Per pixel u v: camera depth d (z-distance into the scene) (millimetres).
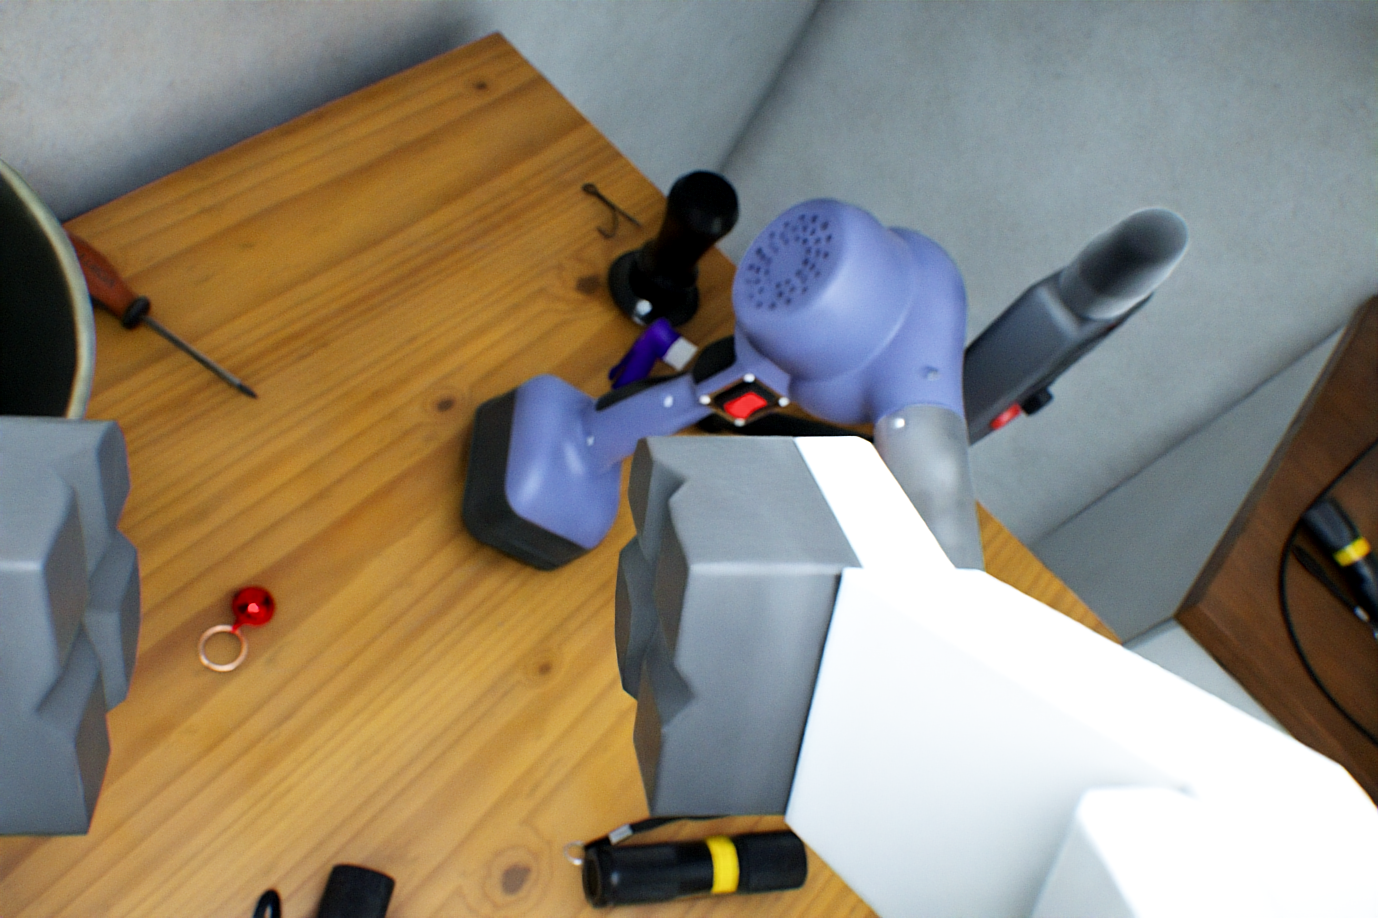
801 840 569
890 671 61
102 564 70
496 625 593
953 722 58
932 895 62
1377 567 857
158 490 564
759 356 500
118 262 614
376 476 609
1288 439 952
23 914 457
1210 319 1256
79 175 627
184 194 649
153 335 601
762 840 563
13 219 285
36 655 56
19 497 58
